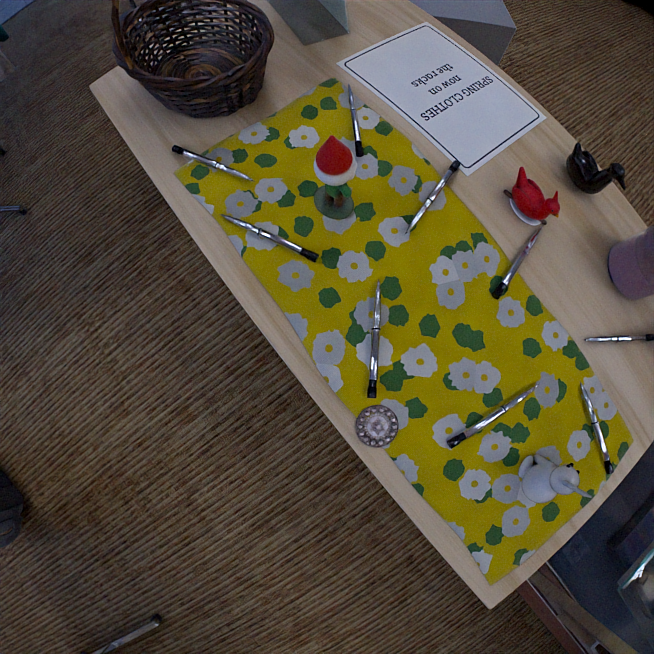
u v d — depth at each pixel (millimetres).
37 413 1121
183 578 1039
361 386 411
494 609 1018
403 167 454
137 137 466
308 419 1128
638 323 424
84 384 1140
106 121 1312
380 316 415
